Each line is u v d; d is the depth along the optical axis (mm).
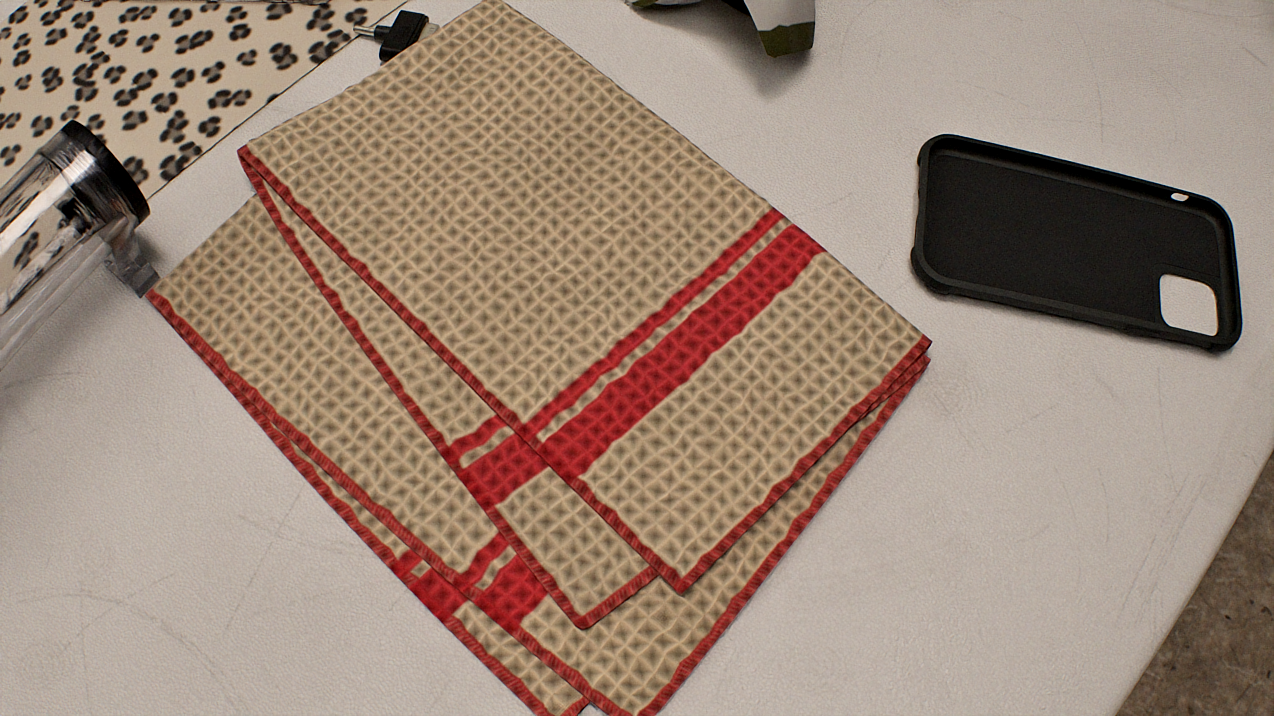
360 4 492
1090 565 383
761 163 458
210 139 456
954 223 445
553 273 419
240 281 420
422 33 478
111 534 377
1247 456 404
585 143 448
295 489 388
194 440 395
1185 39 508
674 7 497
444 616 367
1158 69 496
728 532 376
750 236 429
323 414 396
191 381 406
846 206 450
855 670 365
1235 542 1035
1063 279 435
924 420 408
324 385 401
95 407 399
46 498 381
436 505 382
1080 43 500
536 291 416
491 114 453
